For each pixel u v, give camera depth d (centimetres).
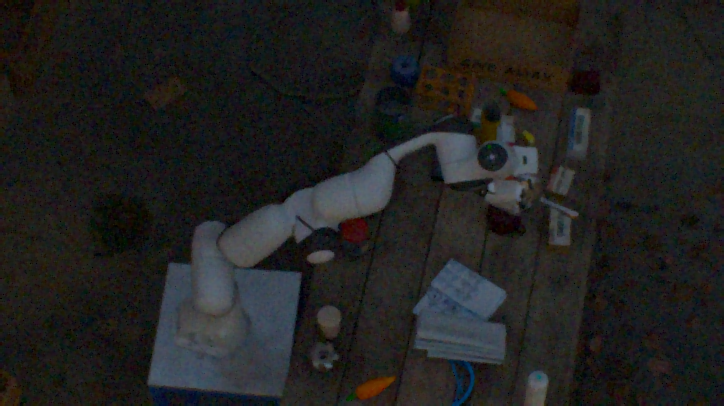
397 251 419.3
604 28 459.4
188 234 517.1
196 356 414.8
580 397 482.1
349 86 548.8
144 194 526.1
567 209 386.2
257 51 558.2
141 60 557.2
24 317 501.1
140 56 558.2
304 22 565.0
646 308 498.5
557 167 430.2
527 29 459.1
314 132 538.4
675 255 509.0
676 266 506.7
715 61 552.1
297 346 404.4
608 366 487.6
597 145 436.6
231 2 570.9
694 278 504.1
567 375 398.2
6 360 492.7
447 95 447.0
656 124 537.5
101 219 520.7
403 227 423.3
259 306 422.7
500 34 458.2
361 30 562.0
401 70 443.6
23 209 523.8
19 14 569.4
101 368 490.7
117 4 571.8
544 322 406.7
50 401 484.6
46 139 539.4
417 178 431.8
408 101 434.4
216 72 553.5
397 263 417.3
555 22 460.3
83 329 498.4
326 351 399.2
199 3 571.0
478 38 457.6
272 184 527.2
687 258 508.2
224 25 564.9
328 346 399.2
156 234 517.4
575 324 406.2
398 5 451.4
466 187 362.6
